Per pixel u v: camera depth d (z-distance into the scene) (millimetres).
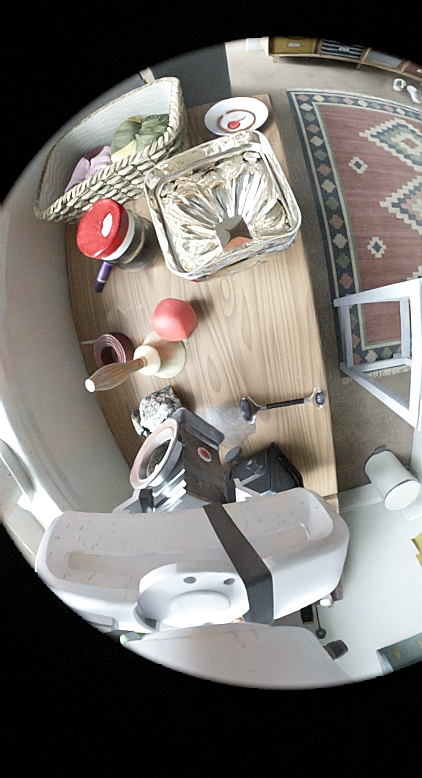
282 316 304
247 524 108
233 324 301
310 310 306
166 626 250
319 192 896
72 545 53
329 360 1120
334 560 82
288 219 184
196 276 170
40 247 188
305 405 341
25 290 172
